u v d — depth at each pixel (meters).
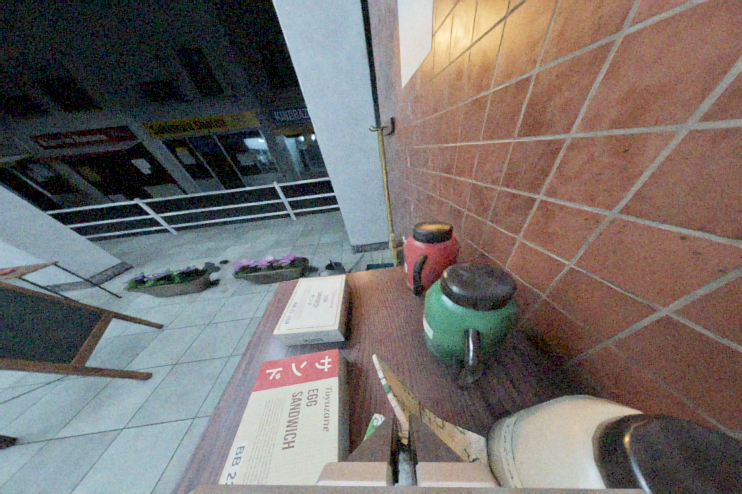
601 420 0.104
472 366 0.155
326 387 0.211
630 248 0.154
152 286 1.527
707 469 0.073
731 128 0.103
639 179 0.141
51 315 0.884
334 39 0.945
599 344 0.194
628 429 0.085
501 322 0.175
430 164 0.504
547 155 0.202
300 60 0.981
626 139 0.143
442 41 0.334
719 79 0.103
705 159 0.113
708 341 0.127
